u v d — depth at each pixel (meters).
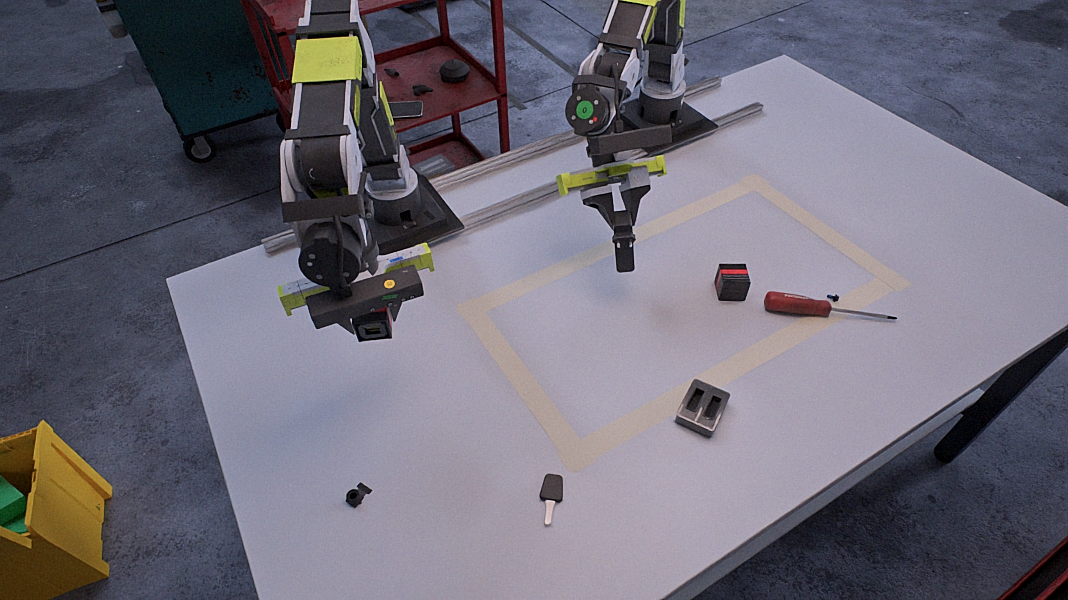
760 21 3.328
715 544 0.809
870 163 1.330
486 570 0.793
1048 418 1.738
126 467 1.691
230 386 0.986
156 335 1.991
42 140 2.714
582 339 1.034
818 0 3.474
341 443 0.915
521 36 3.271
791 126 1.426
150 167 2.577
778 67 1.599
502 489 0.864
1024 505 1.578
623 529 0.824
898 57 3.045
